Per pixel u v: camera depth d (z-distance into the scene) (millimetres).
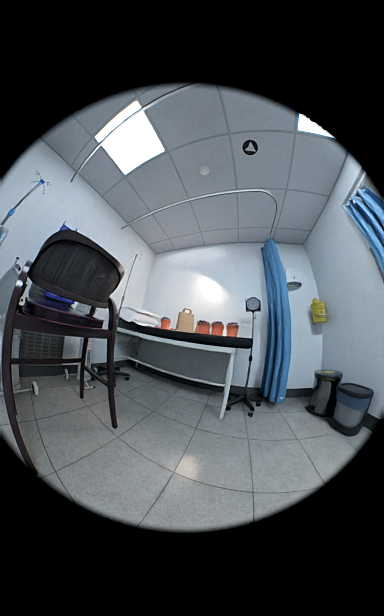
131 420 568
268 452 292
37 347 544
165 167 702
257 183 709
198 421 675
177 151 535
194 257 1919
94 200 889
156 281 2087
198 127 302
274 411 694
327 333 813
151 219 1436
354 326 436
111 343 593
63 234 263
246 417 690
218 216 1278
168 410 788
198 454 361
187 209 1240
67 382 676
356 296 423
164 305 1876
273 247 1126
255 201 924
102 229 1132
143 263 1998
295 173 428
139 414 658
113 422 453
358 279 384
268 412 703
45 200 395
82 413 444
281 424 500
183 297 1785
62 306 371
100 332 533
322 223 687
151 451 349
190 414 764
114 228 1301
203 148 490
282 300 963
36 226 425
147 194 1026
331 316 770
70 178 496
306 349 960
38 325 234
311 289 1084
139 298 1974
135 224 1525
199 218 1364
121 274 603
